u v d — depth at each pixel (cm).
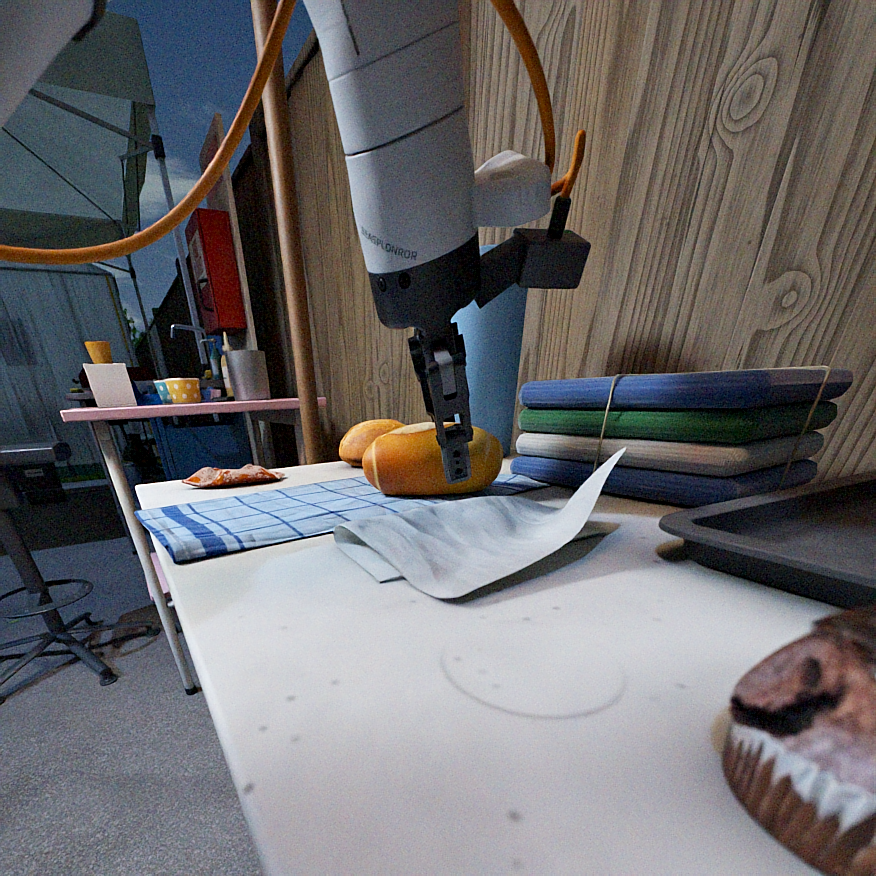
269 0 59.6
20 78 13.6
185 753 114.1
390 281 27.3
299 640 18.1
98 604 201.0
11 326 459.3
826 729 8.2
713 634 17.2
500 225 25.2
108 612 192.9
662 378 32.0
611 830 9.9
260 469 50.3
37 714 131.1
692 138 48.9
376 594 21.9
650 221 54.2
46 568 248.6
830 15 38.6
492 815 10.4
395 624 19.0
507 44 63.0
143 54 184.8
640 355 59.8
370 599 21.4
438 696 14.5
